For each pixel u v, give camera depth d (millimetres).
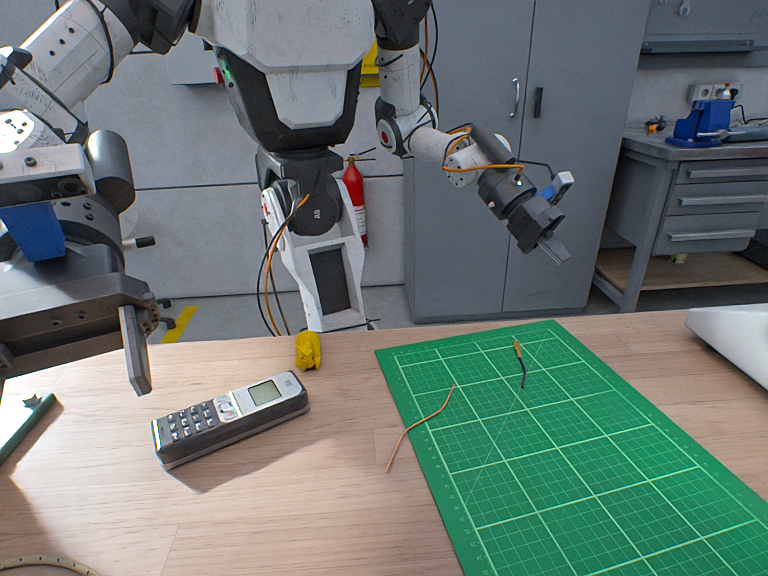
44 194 272
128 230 440
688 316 504
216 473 364
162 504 338
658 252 1807
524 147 1804
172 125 2110
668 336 517
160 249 2410
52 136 372
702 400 418
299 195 852
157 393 458
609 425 391
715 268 2212
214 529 318
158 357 517
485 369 470
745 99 2221
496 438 383
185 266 2469
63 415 433
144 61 1971
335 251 924
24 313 266
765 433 378
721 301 2303
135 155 2165
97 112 2059
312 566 292
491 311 2183
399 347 513
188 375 484
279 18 653
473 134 794
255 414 393
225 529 318
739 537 294
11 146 351
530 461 359
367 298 2481
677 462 352
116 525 323
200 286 2535
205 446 375
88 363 511
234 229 2384
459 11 1555
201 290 2548
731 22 2030
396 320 2255
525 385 444
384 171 2286
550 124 1766
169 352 526
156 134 2125
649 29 2025
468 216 1934
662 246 1795
